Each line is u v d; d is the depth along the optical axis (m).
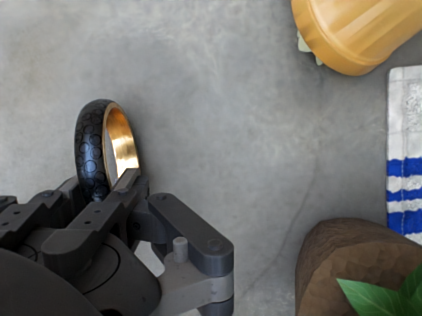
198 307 0.122
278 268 0.258
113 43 0.239
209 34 0.236
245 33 0.235
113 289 0.098
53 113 0.248
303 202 0.250
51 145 0.251
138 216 0.156
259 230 0.254
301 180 0.248
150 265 0.261
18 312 0.063
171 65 0.240
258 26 0.234
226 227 0.255
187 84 0.241
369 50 0.187
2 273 0.068
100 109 0.188
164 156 0.249
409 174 0.241
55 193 0.164
